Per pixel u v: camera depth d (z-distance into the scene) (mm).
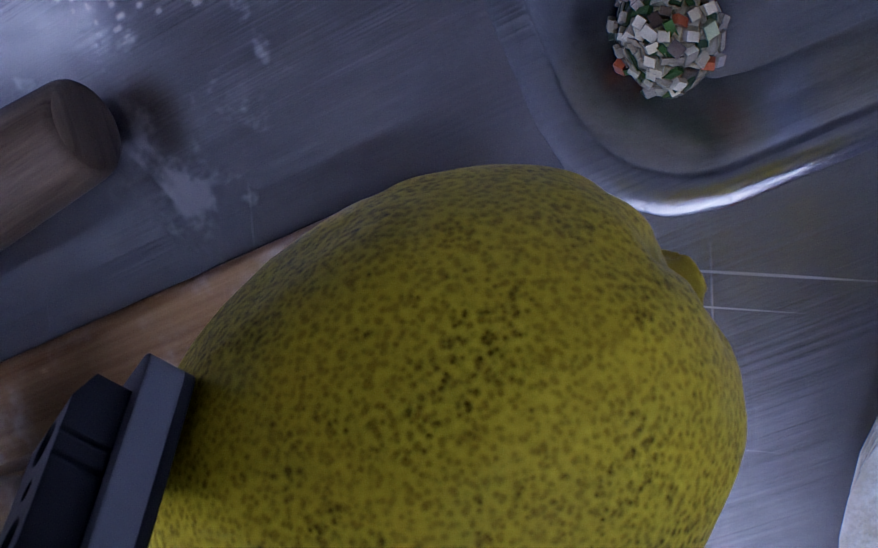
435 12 343
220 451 164
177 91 387
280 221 376
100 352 381
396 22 349
